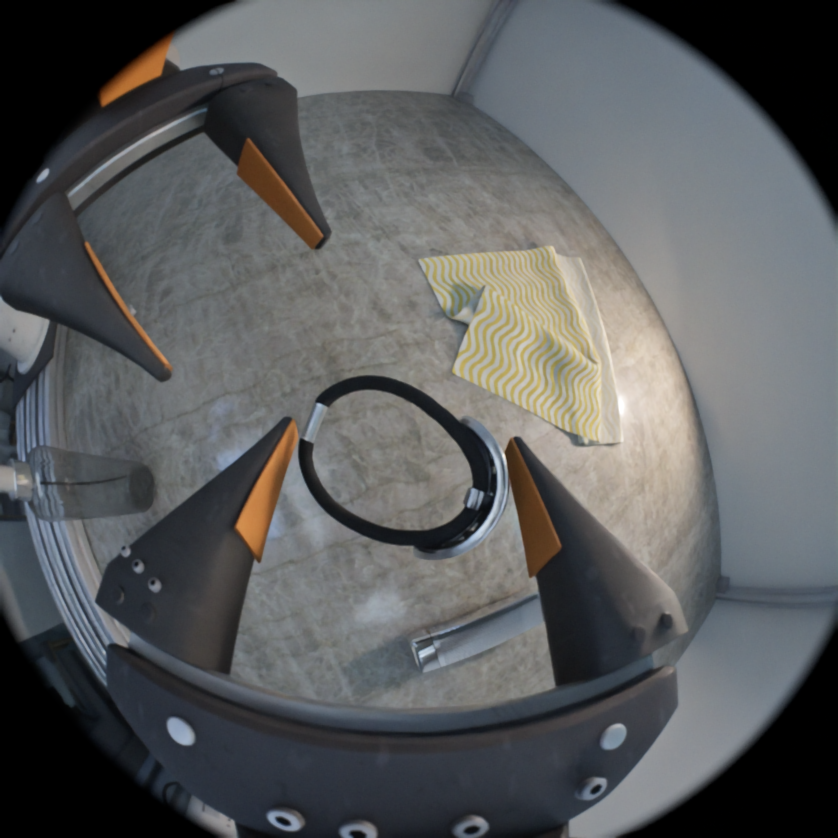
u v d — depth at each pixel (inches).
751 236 7.52
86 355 8.09
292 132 2.24
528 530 3.19
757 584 11.90
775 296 7.82
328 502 4.08
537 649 11.39
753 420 13.14
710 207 9.59
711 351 15.73
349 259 12.76
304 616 9.45
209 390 10.14
